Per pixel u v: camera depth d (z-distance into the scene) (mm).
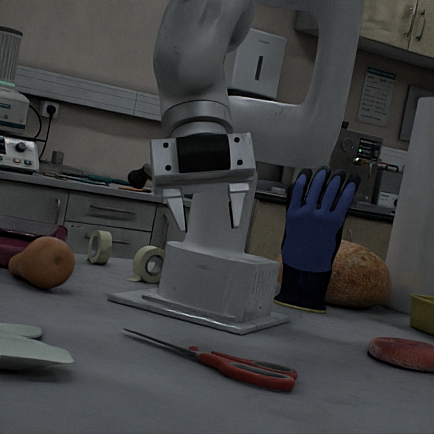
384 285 1551
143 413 712
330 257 1412
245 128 1174
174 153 979
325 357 1077
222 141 967
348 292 1509
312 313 1409
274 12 4674
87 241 3726
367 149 4667
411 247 1620
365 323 1408
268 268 1210
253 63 4522
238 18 1004
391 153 5147
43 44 4071
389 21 4656
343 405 859
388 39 4670
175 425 697
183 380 840
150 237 3883
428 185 1606
